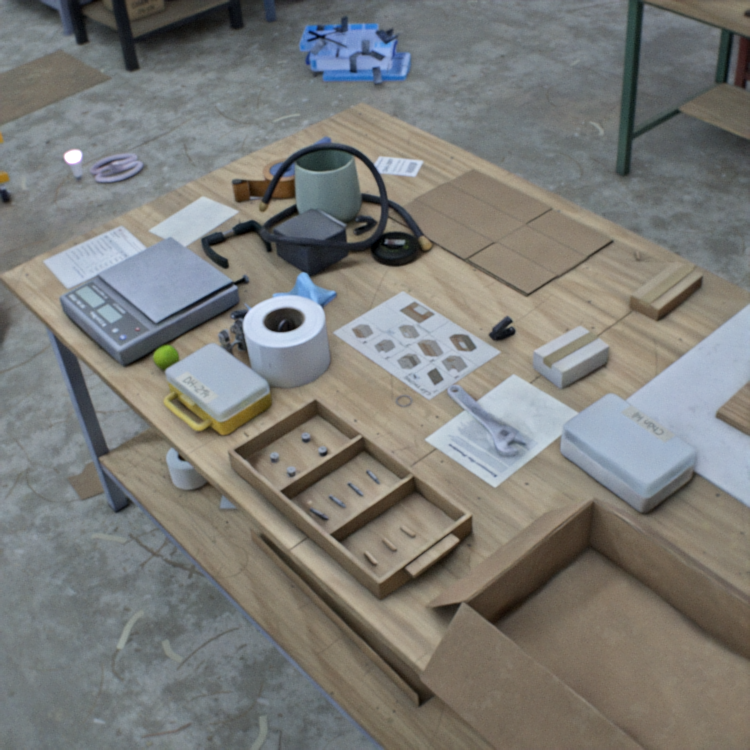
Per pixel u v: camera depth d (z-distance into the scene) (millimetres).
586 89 4510
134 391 2013
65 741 2331
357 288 2208
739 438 1805
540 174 4000
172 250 2252
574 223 2324
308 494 1780
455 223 2352
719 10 3240
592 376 1958
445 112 4421
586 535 1630
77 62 5103
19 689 2442
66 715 2383
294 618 2293
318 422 1909
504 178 2496
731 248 3572
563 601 1578
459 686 1445
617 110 4352
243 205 2483
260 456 1855
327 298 2172
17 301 3620
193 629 2550
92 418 2628
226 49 5073
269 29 5221
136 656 2499
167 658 2490
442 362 2015
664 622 1534
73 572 2704
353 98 4573
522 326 2080
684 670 1470
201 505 2559
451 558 1665
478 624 1437
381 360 2031
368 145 2656
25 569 2720
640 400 1893
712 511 1696
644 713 1424
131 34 4859
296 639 2252
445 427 1884
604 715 1427
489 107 4431
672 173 3955
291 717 2351
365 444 1832
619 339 2032
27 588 2672
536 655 1510
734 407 1838
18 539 2800
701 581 1470
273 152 2663
